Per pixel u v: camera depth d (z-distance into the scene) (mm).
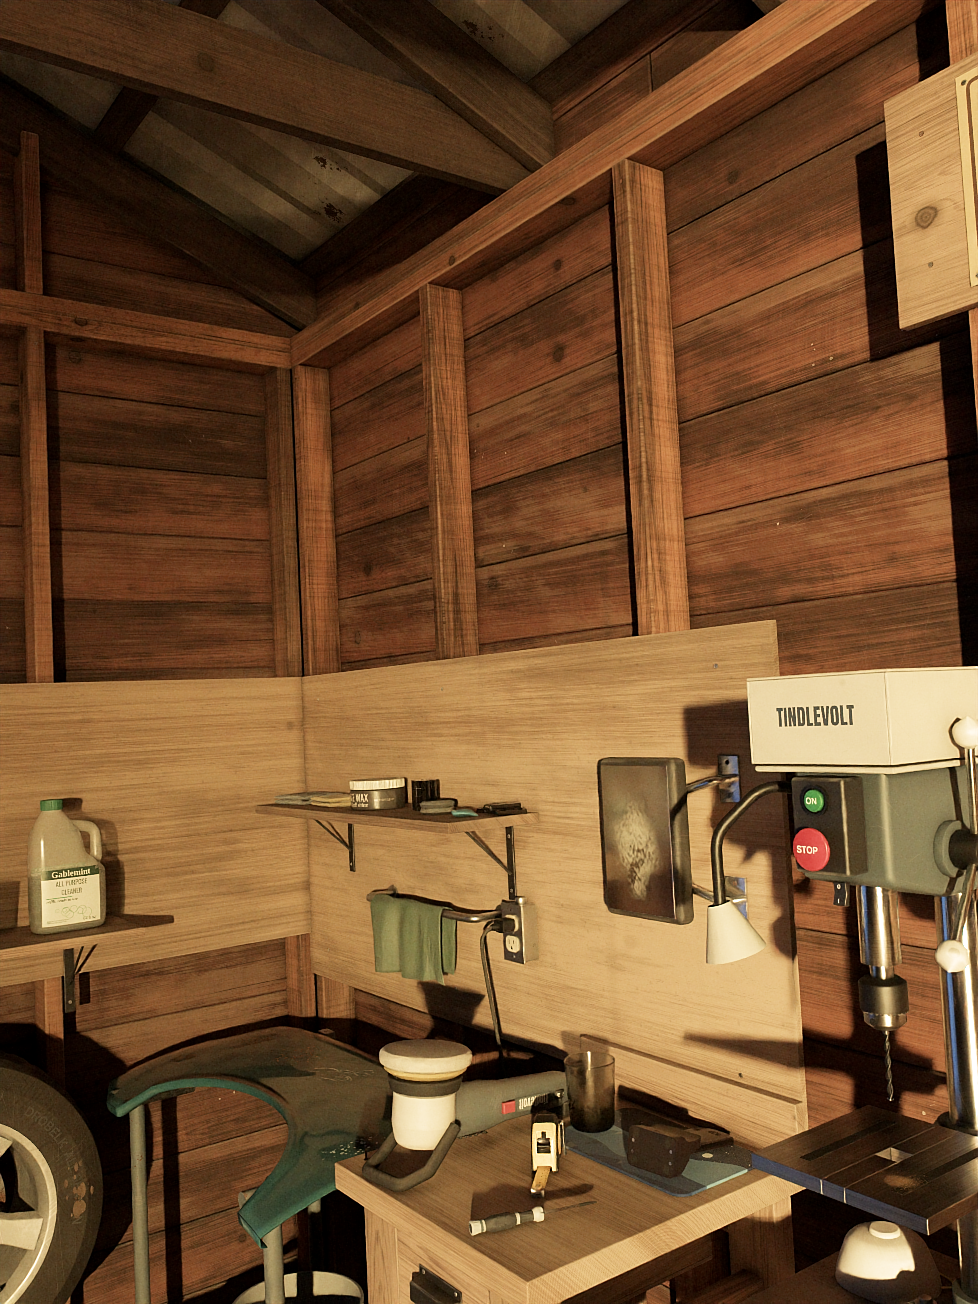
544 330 2165
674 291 1882
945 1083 1488
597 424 2041
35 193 2508
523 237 2137
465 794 2215
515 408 2241
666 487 1845
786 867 1573
